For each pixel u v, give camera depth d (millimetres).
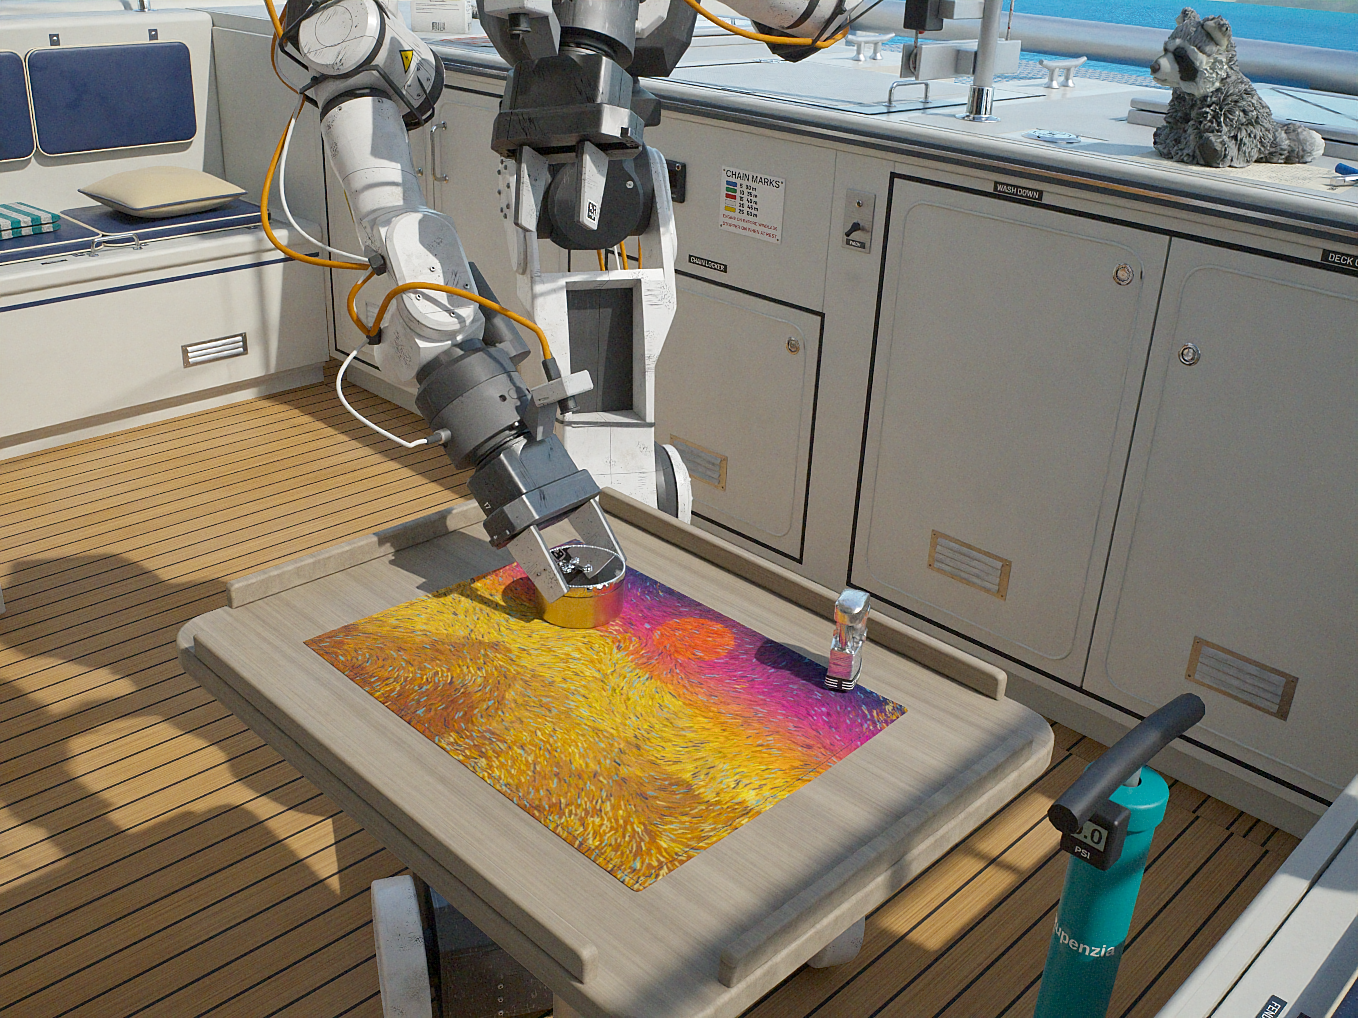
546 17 925
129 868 1767
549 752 905
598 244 1380
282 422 3287
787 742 929
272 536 2706
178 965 1610
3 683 2161
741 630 1071
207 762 1995
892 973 1657
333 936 1672
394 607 1080
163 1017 1532
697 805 859
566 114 949
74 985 1569
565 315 1356
